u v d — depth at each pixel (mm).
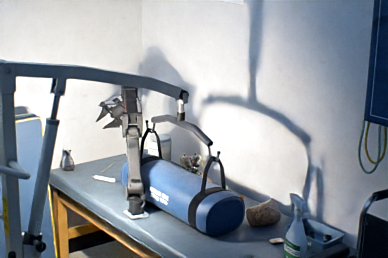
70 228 3798
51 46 3646
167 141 3640
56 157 3820
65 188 3526
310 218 3180
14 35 3509
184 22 3652
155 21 3842
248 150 3430
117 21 3845
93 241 4092
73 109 3813
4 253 3366
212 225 2964
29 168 3401
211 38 3509
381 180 2839
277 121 3246
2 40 3477
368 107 2731
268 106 3276
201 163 3728
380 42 2639
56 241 3766
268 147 3319
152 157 3392
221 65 3483
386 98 2659
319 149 3074
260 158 3373
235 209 3022
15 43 3522
